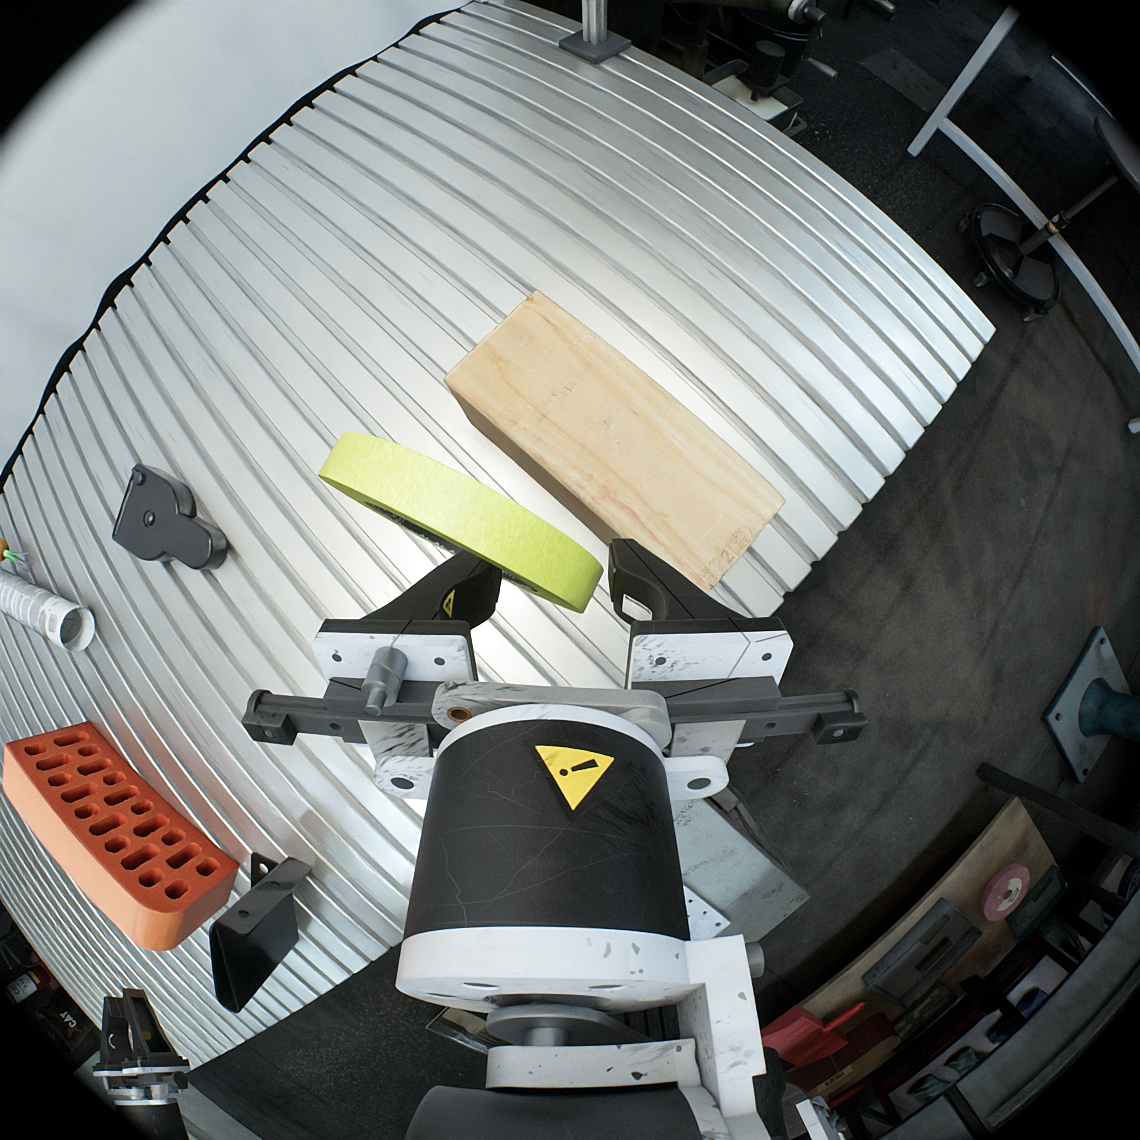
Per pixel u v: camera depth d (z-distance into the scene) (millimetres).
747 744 148
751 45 988
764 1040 905
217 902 354
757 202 378
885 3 453
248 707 123
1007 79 1117
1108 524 1074
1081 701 1033
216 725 395
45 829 269
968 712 1087
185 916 295
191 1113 1139
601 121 386
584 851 75
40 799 269
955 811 1079
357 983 1133
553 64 392
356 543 383
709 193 380
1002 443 1100
